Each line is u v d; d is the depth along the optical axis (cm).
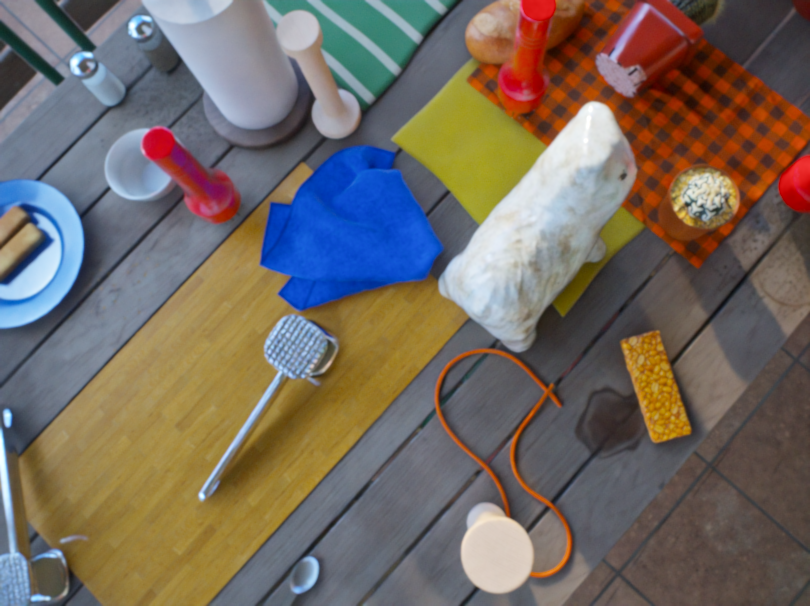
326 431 77.5
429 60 85.3
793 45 82.6
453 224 81.2
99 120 87.7
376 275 78.0
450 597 73.5
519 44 68.2
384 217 79.5
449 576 73.9
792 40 82.7
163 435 78.6
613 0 85.0
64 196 83.0
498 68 84.3
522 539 55.1
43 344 81.8
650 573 141.1
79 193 85.2
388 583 74.2
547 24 64.1
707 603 139.3
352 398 77.9
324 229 79.8
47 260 83.3
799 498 141.9
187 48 65.9
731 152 80.3
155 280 82.3
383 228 79.3
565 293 78.6
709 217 71.3
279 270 80.1
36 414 80.3
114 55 88.5
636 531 142.9
